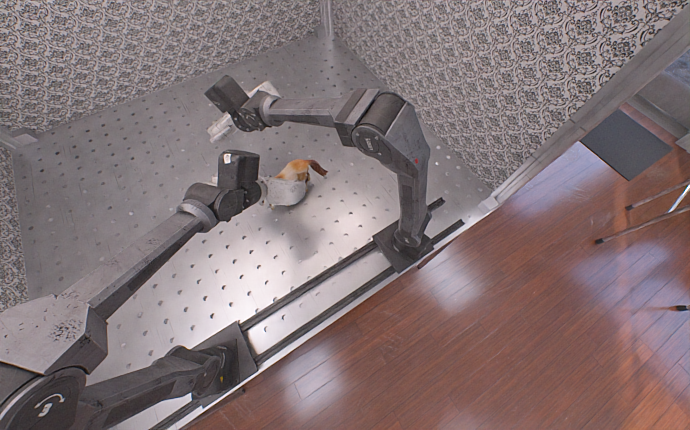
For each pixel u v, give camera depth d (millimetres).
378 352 1402
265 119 471
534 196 1853
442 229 752
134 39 819
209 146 862
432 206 765
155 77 930
